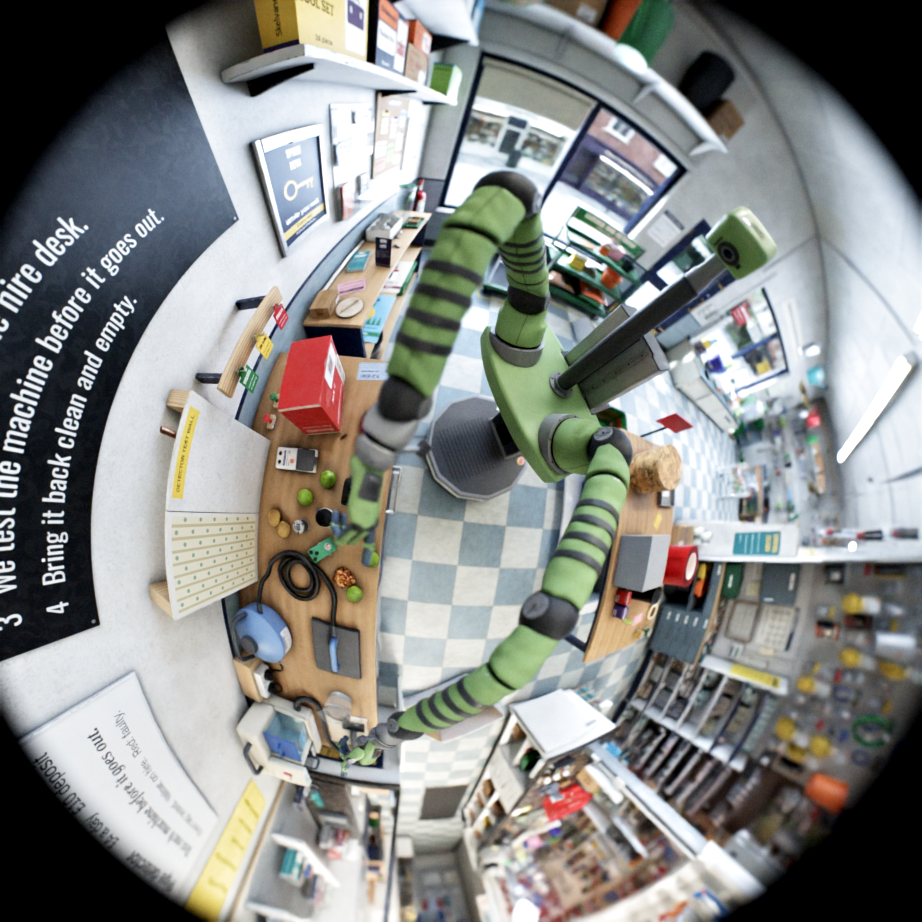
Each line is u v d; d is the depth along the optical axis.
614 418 1.817
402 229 1.091
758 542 0.897
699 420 2.831
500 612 1.606
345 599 0.675
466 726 1.131
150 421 0.188
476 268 0.236
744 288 0.845
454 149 0.811
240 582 0.474
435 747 1.153
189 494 0.285
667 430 2.413
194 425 0.289
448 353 0.307
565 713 1.081
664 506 1.164
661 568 0.825
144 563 0.145
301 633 0.597
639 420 2.264
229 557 0.437
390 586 1.485
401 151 0.576
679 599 1.934
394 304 1.768
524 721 1.105
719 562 1.331
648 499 1.128
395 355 0.294
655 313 0.321
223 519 0.428
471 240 0.206
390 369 0.317
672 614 1.706
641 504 1.107
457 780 0.998
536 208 0.206
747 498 2.921
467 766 1.108
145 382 0.151
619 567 0.979
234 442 0.473
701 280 0.182
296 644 0.577
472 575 1.617
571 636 1.143
